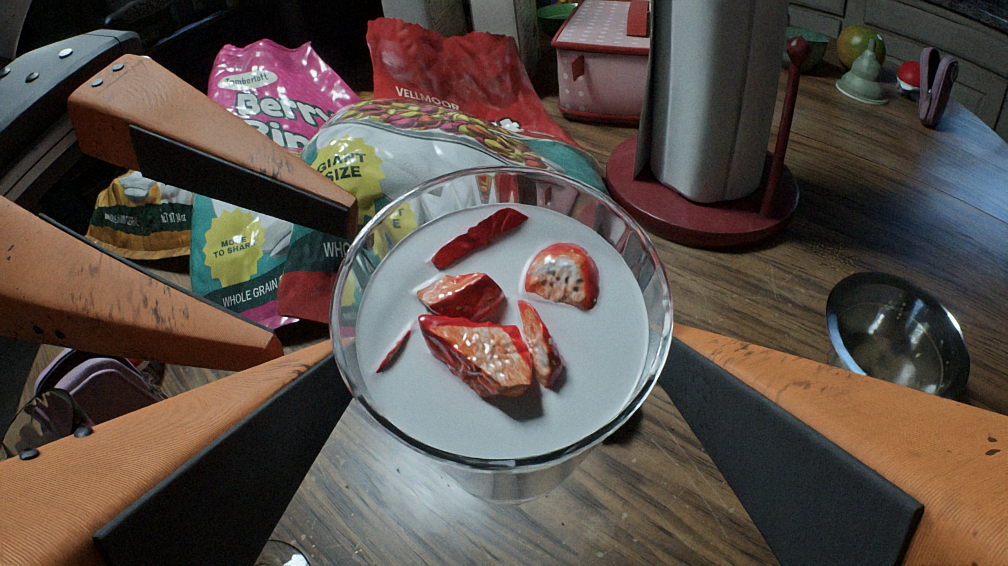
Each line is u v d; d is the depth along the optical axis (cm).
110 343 8.6
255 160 12.0
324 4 336.8
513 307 10.6
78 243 8.7
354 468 30.6
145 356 9.1
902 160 49.9
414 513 28.0
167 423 5.1
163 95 12.2
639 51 51.9
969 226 39.7
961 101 105.0
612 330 10.3
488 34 52.0
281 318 38.9
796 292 36.9
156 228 49.8
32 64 10.6
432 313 10.6
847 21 121.2
